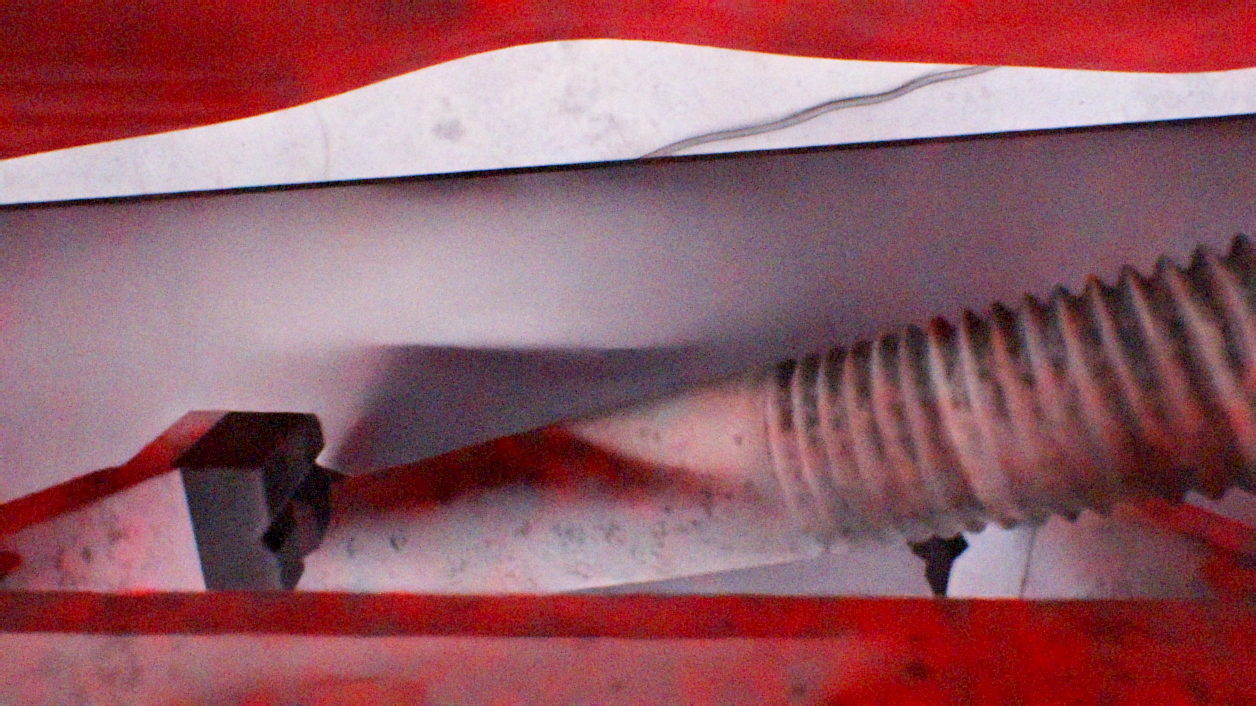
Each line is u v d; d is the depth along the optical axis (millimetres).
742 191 148
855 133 876
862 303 150
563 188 149
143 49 105
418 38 130
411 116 892
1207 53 128
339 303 153
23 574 68
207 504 87
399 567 103
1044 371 63
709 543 81
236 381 156
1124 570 80
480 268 152
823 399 74
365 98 891
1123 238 146
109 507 80
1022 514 67
